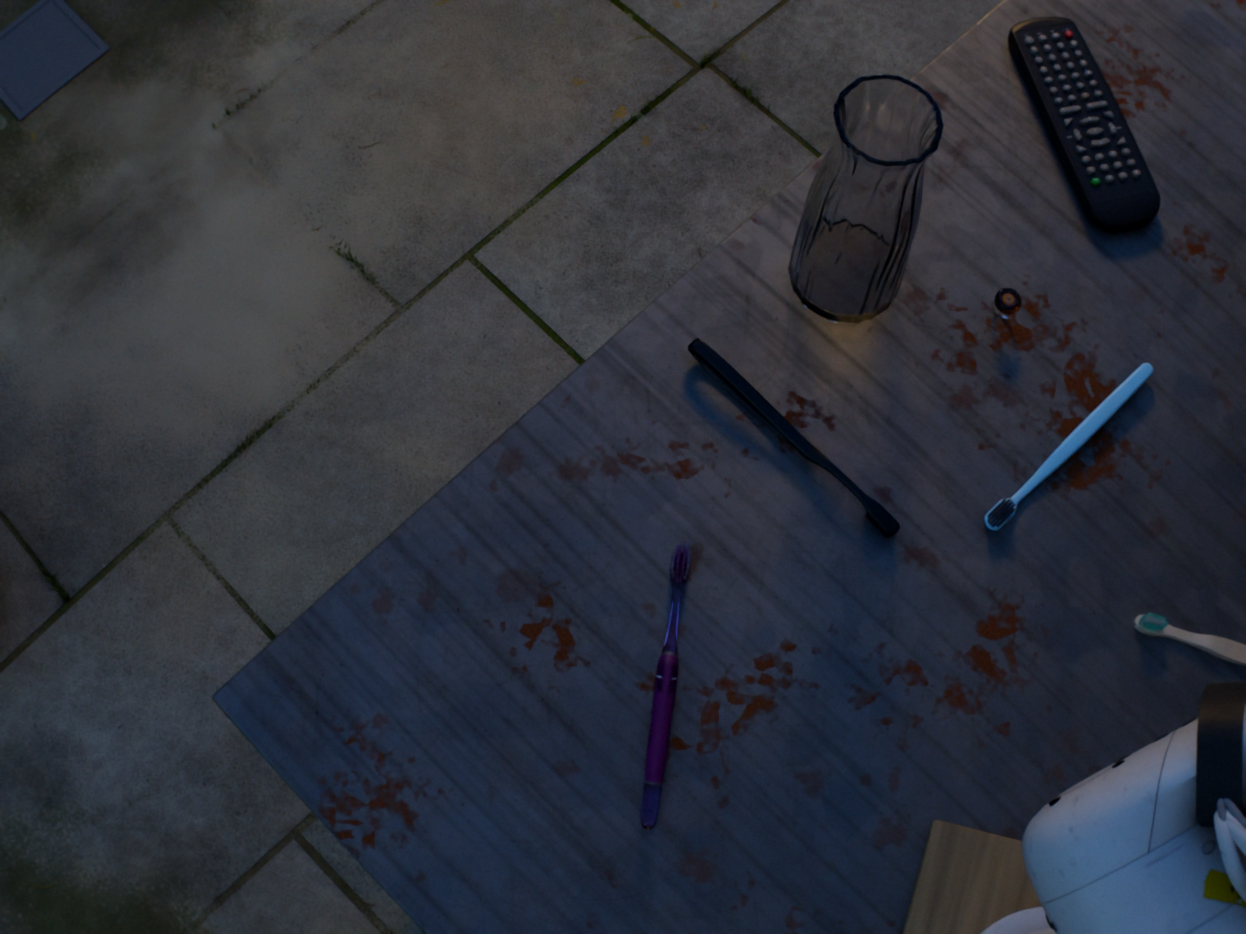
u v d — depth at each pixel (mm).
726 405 1049
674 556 997
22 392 1894
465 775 961
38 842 1694
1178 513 1025
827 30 2093
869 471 1034
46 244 1969
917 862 943
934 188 1111
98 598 1800
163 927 1664
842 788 960
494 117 2036
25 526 1831
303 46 2078
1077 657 990
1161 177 1120
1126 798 635
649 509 1023
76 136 2029
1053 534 1019
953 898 926
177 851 1696
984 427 1046
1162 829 629
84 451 1866
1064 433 1045
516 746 968
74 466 1859
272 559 1821
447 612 998
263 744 966
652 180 2003
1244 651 985
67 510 1839
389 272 1954
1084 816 646
